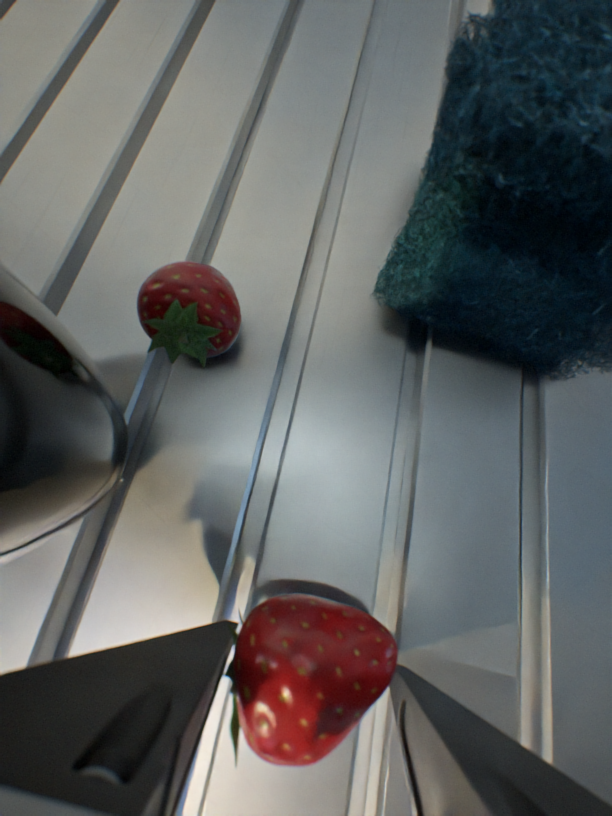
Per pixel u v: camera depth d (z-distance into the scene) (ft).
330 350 0.411
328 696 0.214
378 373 0.407
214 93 0.527
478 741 0.204
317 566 0.338
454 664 0.322
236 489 0.354
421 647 0.324
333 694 0.215
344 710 0.217
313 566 0.338
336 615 0.250
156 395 0.418
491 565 0.352
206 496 0.350
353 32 0.600
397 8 0.632
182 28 0.569
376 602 0.368
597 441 0.403
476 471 0.380
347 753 0.296
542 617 0.344
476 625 0.334
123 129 0.491
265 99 0.589
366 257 0.457
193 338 0.331
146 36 0.554
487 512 0.368
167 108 0.510
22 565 0.319
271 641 0.229
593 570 0.358
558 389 0.419
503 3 0.254
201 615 0.318
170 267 0.312
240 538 0.369
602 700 0.323
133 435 0.390
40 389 0.179
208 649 0.236
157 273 0.309
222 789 0.282
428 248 0.355
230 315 0.334
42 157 0.464
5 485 0.166
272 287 0.431
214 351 0.354
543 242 0.291
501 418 0.402
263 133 0.510
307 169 0.495
